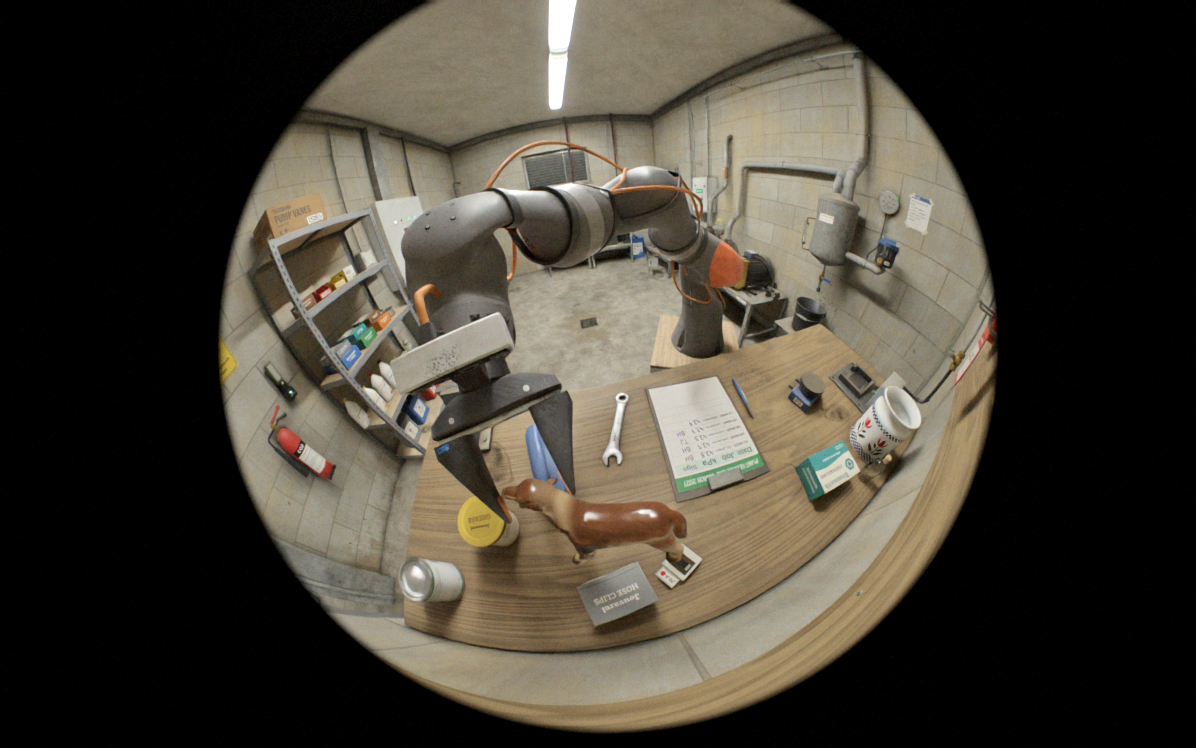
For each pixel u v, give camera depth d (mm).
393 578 543
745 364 646
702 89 1528
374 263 1246
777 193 1469
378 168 1067
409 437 1139
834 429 404
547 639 172
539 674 87
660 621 196
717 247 583
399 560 667
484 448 493
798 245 1471
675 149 2713
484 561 286
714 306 783
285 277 343
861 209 781
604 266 4113
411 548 271
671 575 255
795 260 1558
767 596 177
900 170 372
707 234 559
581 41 801
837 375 525
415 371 116
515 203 205
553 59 944
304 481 386
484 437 512
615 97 2059
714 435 477
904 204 455
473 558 287
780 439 433
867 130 411
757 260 1781
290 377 480
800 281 1570
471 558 287
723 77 1172
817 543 224
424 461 464
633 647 157
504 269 241
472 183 3018
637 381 650
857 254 944
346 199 849
